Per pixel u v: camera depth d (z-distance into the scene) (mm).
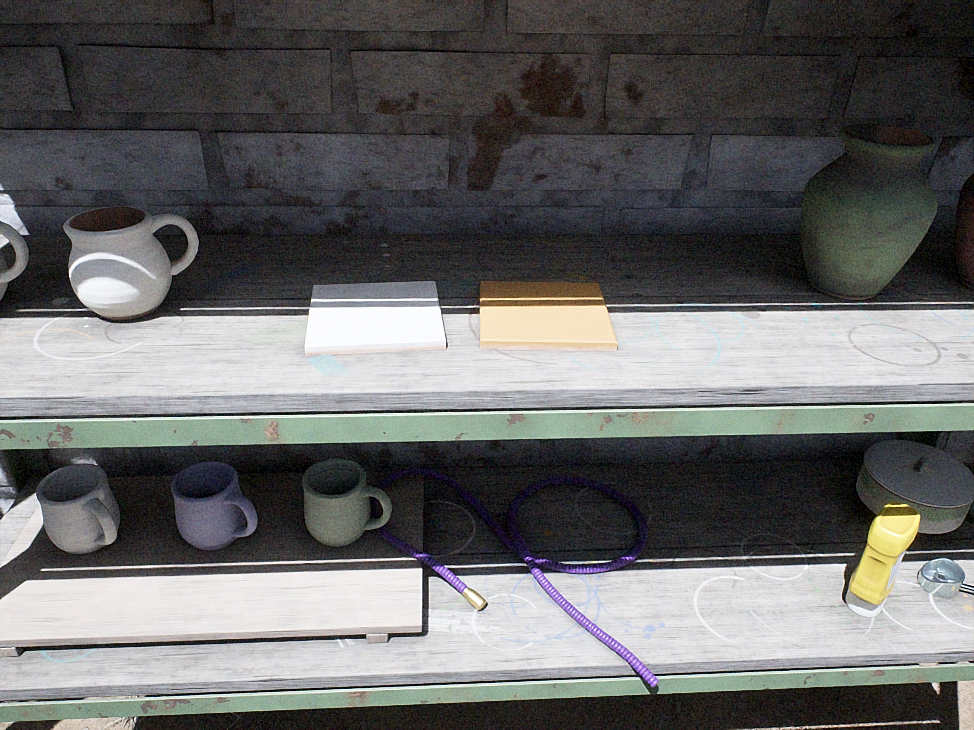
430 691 869
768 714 1287
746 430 698
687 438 1193
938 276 890
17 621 866
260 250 907
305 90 884
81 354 695
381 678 858
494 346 719
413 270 869
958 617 942
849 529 1071
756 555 1023
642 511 1092
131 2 826
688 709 1292
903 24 888
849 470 1183
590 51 886
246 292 811
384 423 668
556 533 1050
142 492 1057
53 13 827
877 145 741
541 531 1053
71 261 719
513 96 904
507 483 1137
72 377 662
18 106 874
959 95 938
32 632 854
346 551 971
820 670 898
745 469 1179
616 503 1105
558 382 674
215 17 843
